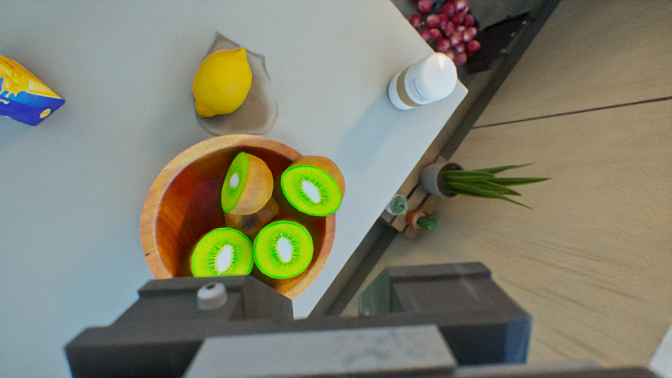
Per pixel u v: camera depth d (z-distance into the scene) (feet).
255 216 0.866
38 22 0.798
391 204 3.579
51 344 0.886
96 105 0.857
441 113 1.218
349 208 1.137
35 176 0.831
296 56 1.015
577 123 3.155
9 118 0.801
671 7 3.129
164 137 0.919
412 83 0.965
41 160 0.832
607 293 2.036
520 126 3.862
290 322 0.166
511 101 4.378
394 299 0.216
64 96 0.832
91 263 0.895
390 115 1.148
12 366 0.862
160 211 0.765
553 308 2.240
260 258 0.823
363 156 1.132
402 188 3.876
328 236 0.902
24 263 0.845
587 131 2.992
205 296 0.199
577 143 2.997
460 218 3.673
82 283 0.894
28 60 0.800
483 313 0.166
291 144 1.042
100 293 0.911
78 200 0.868
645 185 2.267
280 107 1.017
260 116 0.997
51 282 0.869
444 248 3.566
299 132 1.047
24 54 0.796
